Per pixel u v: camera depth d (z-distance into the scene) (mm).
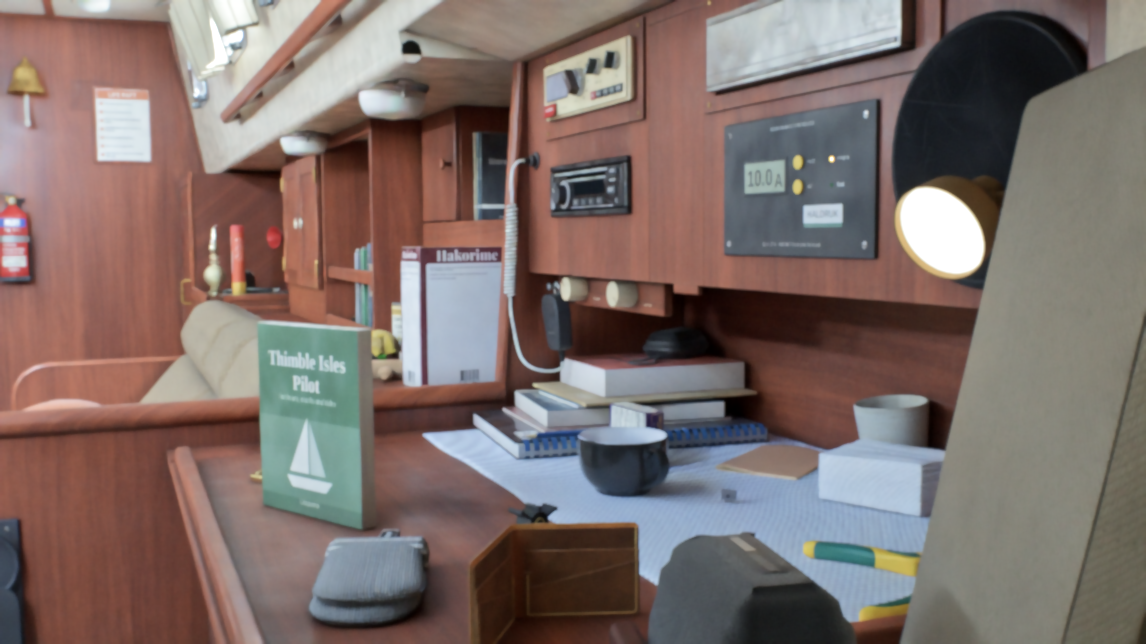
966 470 543
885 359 1309
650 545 987
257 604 838
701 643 498
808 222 982
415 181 2413
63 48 4399
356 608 793
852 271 933
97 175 4488
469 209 2176
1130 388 368
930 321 1234
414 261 1689
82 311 4503
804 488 1203
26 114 4256
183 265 4592
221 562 869
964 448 556
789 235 1011
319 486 1084
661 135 1244
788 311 1493
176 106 4596
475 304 1717
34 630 1401
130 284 4573
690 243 1192
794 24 968
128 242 4558
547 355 1674
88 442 1412
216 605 835
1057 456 415
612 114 1352
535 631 779
